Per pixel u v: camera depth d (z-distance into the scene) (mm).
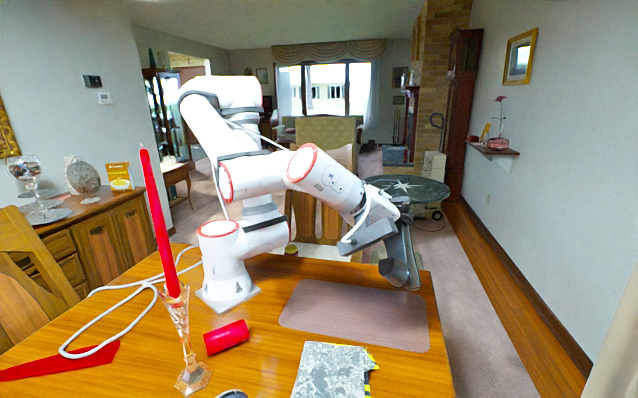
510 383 1383
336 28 5358
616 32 1344
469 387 1369
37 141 1781
